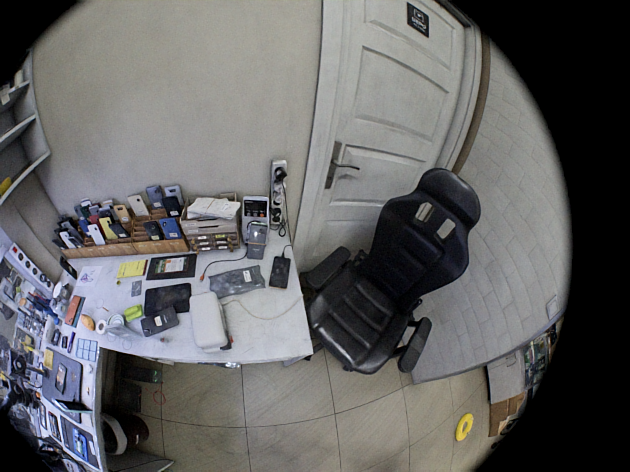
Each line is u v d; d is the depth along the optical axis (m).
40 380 0.251
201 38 0.297
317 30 0.290
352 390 0.959
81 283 0.652
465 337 0.559
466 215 0.431
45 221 0.552
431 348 0.822
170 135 0.547
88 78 0.260
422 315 0.975
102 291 0.641
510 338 0.230
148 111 0.456
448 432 0.430
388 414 0.778
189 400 0.917
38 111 0.212
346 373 1.048
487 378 0.576
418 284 0.713
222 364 0.765
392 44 0.292
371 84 0.462
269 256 0.791
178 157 0.621
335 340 0.781
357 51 0.360
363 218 1.042
